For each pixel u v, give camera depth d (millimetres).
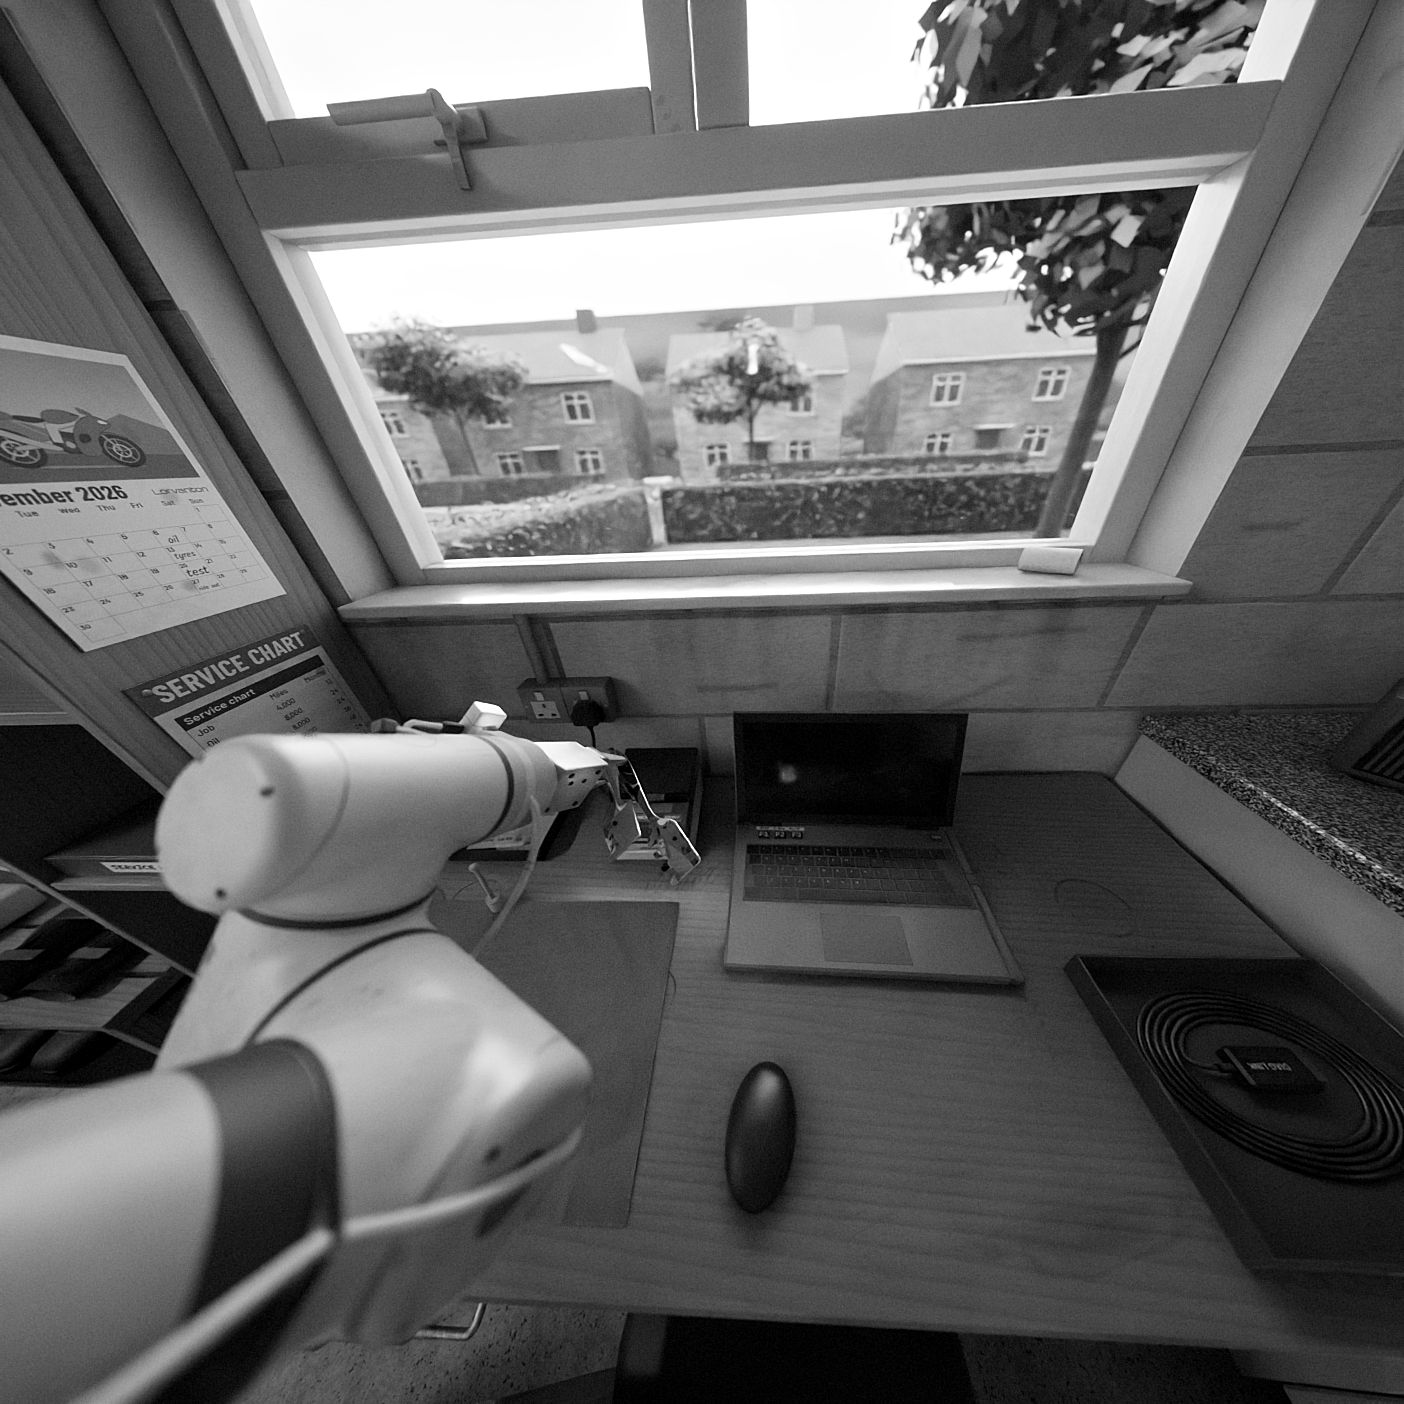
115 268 452
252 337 557
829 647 702
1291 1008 467
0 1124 115
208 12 442
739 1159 366
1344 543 585
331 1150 142
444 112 448
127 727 451
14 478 384
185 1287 110
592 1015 491
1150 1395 615
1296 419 509
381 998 216
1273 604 636
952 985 504
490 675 756
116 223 448
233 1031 215
